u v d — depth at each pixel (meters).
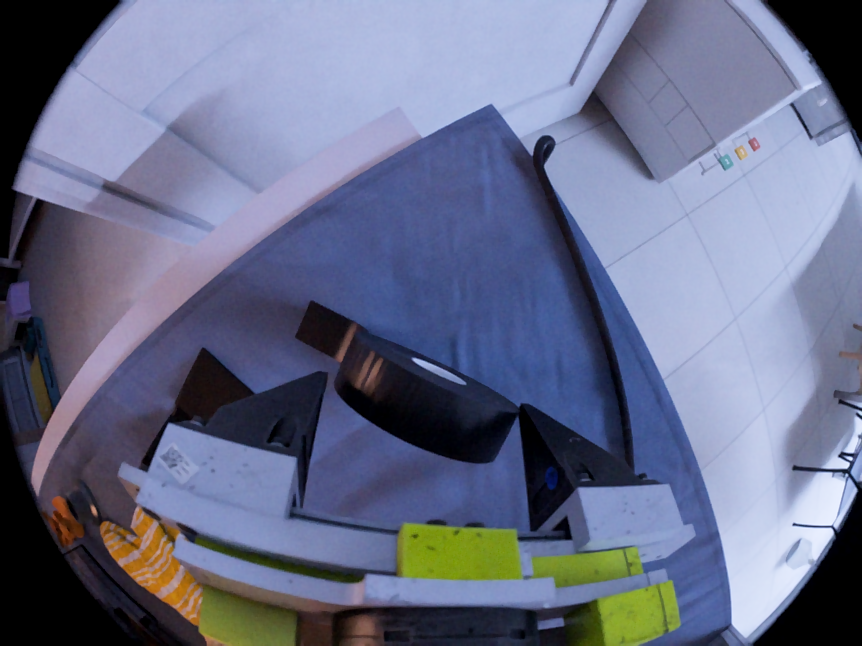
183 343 0.235
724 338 1.138
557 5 0.536
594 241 1.149
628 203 1.150
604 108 1.157
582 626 0.081
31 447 0.568
